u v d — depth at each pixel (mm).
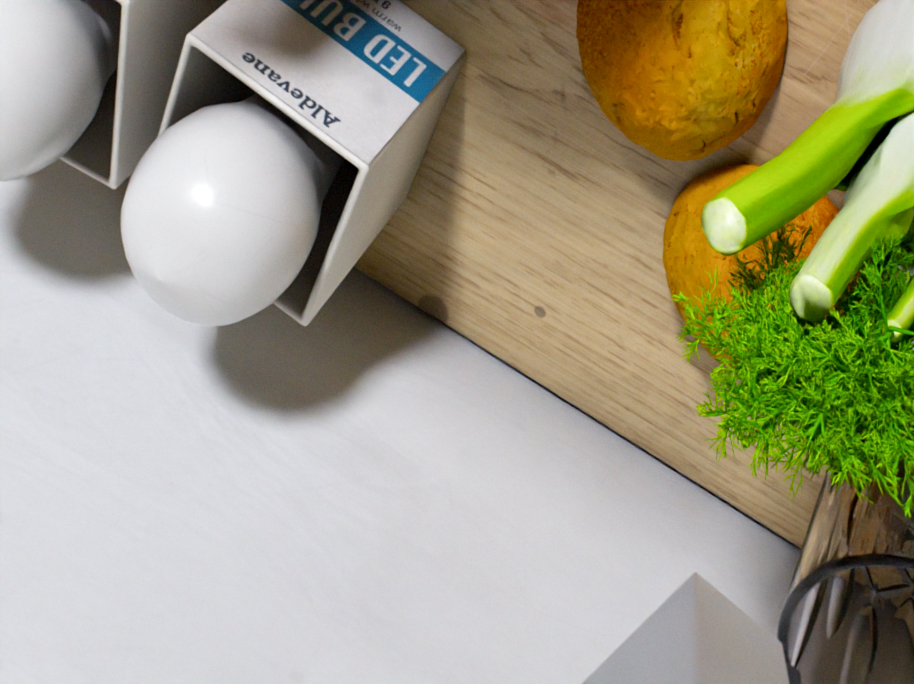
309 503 475
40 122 431
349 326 537
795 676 73
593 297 517
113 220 533
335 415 505
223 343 510
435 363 539
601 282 513
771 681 69
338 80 450
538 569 488
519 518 501
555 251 514
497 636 464
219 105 437
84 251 518
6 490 440
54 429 461
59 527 438
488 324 541
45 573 426
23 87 425
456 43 490
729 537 528
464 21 486
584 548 501
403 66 469
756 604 510
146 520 450
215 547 451
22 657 405
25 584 421
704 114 434
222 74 478
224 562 449
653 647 70
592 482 524
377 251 546
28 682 401
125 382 484
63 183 538
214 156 416
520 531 497
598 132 486
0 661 403
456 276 537
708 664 66
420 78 469
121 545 441
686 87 430
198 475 468
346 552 467
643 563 506
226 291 416
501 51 486
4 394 464
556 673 462
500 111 497
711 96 431
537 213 510
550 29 475
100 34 458
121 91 455
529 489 512
